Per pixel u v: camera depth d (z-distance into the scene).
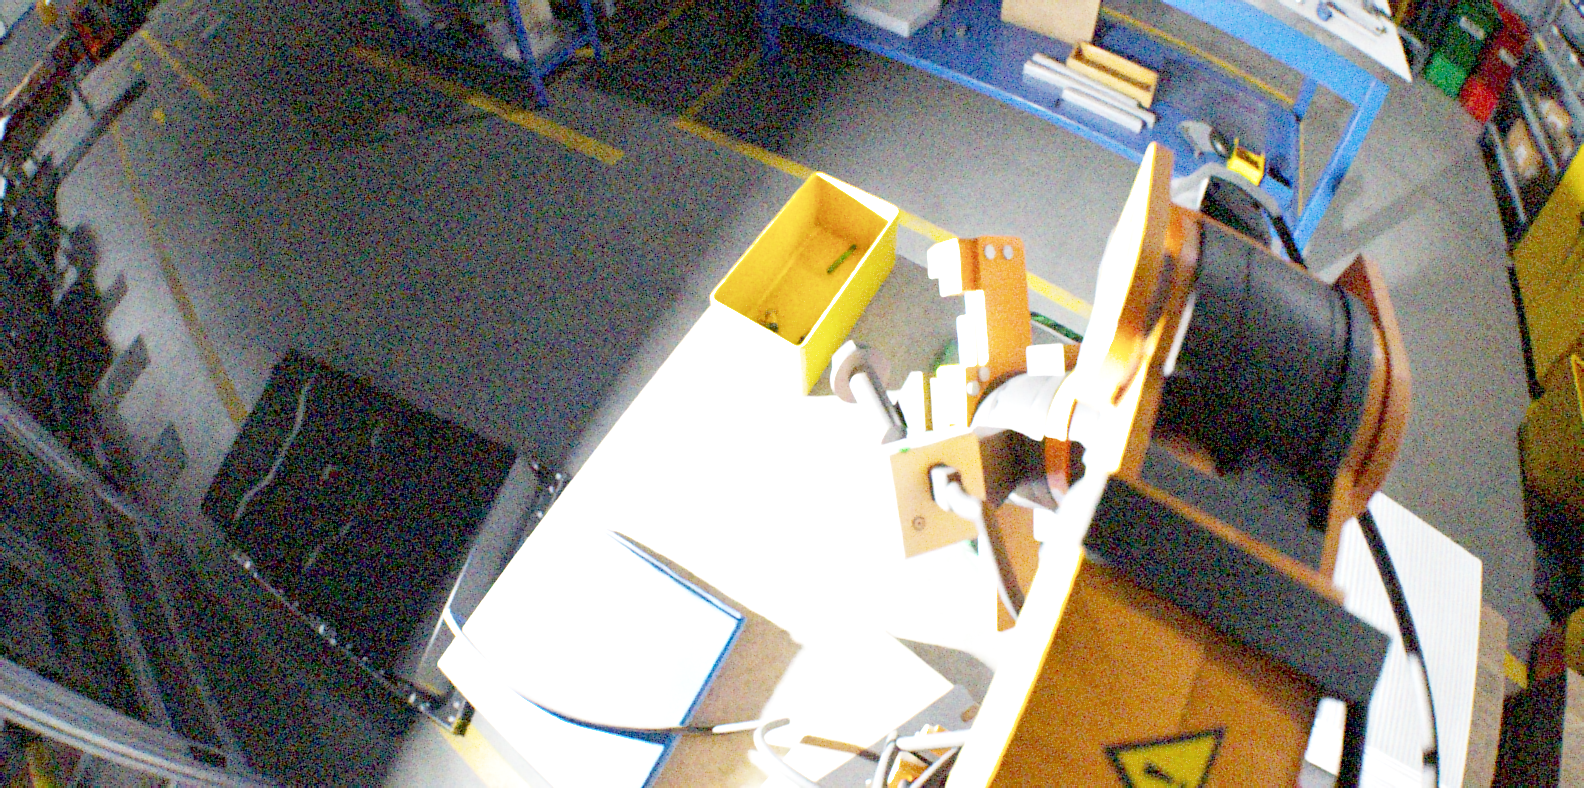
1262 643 0.101
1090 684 0.108
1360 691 0.091
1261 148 1.819
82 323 2.170
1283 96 2.347
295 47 3.248
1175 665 0.106
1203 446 0.133
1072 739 0.105
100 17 4.721
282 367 1.578
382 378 1.810
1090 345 0.152
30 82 3.850
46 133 4.109
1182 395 0.130
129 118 3.421
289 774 1.208
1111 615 0.113
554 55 2.391
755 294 0.696
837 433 0.628
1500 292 1.739
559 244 2.029
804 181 2.098
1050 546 0.141
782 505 0.594
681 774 0.479
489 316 1.899
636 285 1.917
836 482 0.602
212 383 1.863
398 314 1.938
